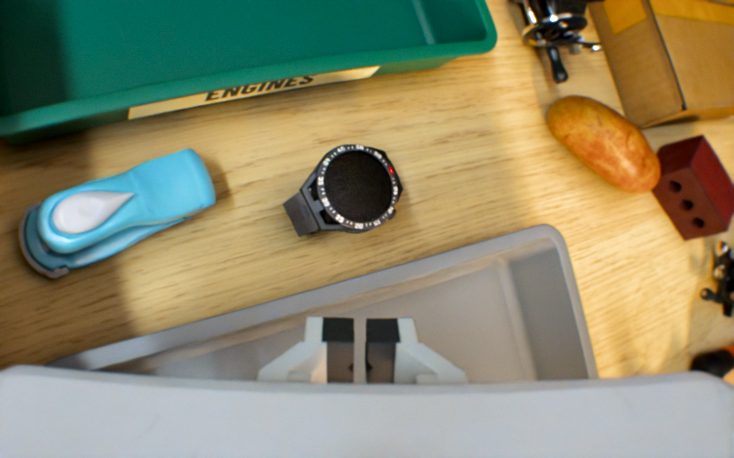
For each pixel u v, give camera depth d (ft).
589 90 1.598
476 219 1.345
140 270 1.011
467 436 0.406
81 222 0.808
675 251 1.666
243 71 0.961
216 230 1.084
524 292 1.310
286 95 1.187
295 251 1.146
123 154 1.026
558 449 0.392
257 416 0.417
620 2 1.552
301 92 1.203
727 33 1.668
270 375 0.506
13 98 0.936
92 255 0.910
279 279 1.123
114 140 1.022
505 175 1.404
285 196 1.154
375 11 1.305
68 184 0.973
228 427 0.404
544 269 1.247
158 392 0.433
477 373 1.272
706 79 1.536
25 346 0.899
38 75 0.961
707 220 1.573
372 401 0.440
